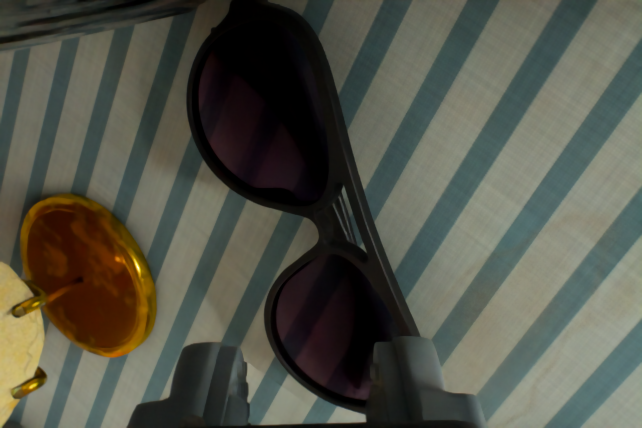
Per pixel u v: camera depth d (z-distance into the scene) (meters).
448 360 0.282
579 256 0.244
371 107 0.264
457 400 0.129
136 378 0.376
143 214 0.336
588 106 0.228
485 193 0.253
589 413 0.261
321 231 0.255
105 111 0.327
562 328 0.255
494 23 0.233
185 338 0.349
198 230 0.323
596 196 0.235
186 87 0.301
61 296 0.373
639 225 0.232
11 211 0.382
